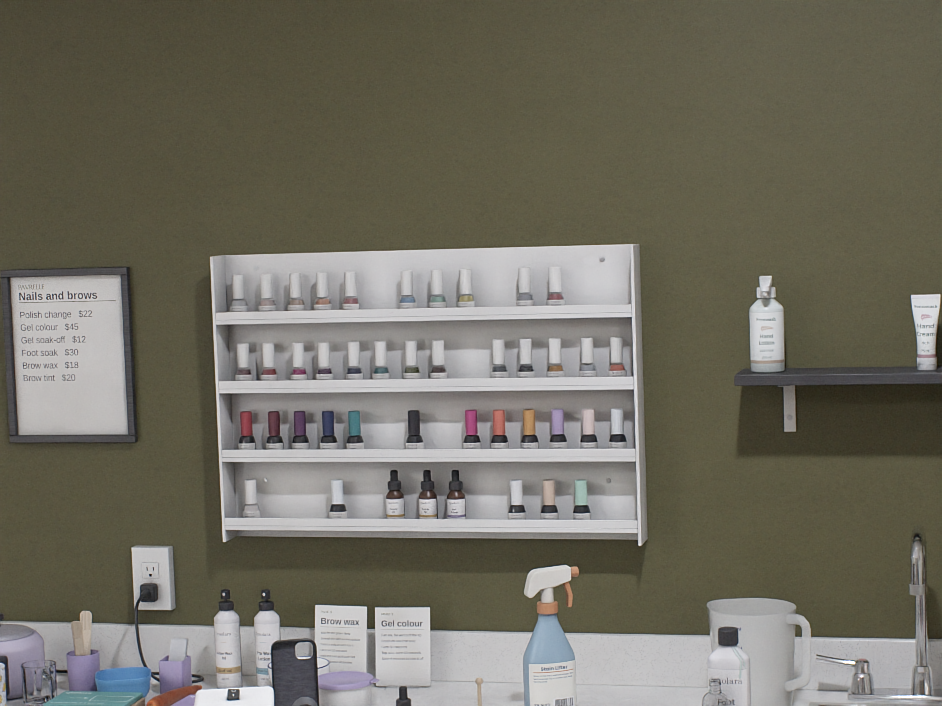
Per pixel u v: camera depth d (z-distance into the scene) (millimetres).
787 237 3556
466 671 3744
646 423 3645
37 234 3896
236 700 2203
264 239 3787
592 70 3613
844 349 3550
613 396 3647
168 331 3849
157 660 3890
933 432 3525
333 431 3748
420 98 3692
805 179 3540
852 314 3541
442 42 3673
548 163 3646
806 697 3544
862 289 3533
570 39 3617
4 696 3608
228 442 3806
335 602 3816
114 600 3925
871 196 3516
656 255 3614
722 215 3580
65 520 3935
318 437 3787
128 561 3910
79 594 3941
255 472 3823
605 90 3610
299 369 3741
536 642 3438
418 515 3754
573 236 3647
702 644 3633
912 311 3516
